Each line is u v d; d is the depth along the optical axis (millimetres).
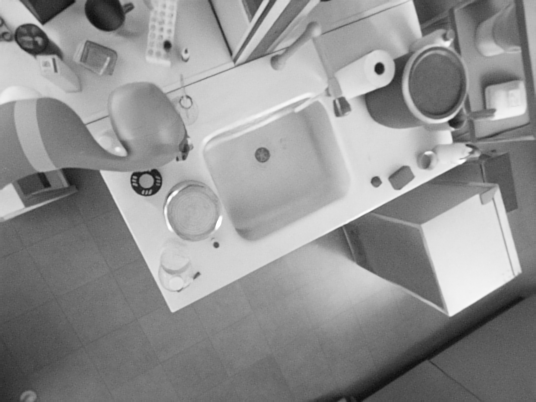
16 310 1890
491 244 1620
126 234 2001
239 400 2291
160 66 1122
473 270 1607
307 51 1247
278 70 1223
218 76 1174
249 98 1209
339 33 1272
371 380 2554
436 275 1562
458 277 1587
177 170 1169
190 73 1149
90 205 1935
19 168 614
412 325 2603
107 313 2016
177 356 2151
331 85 951
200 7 1136
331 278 2381
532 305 2613
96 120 1088
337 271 2388
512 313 2614
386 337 2551
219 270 1242
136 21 1090
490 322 2615
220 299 2188
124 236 1999
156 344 2109
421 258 1616
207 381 2219
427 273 1623
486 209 1591
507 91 1902
